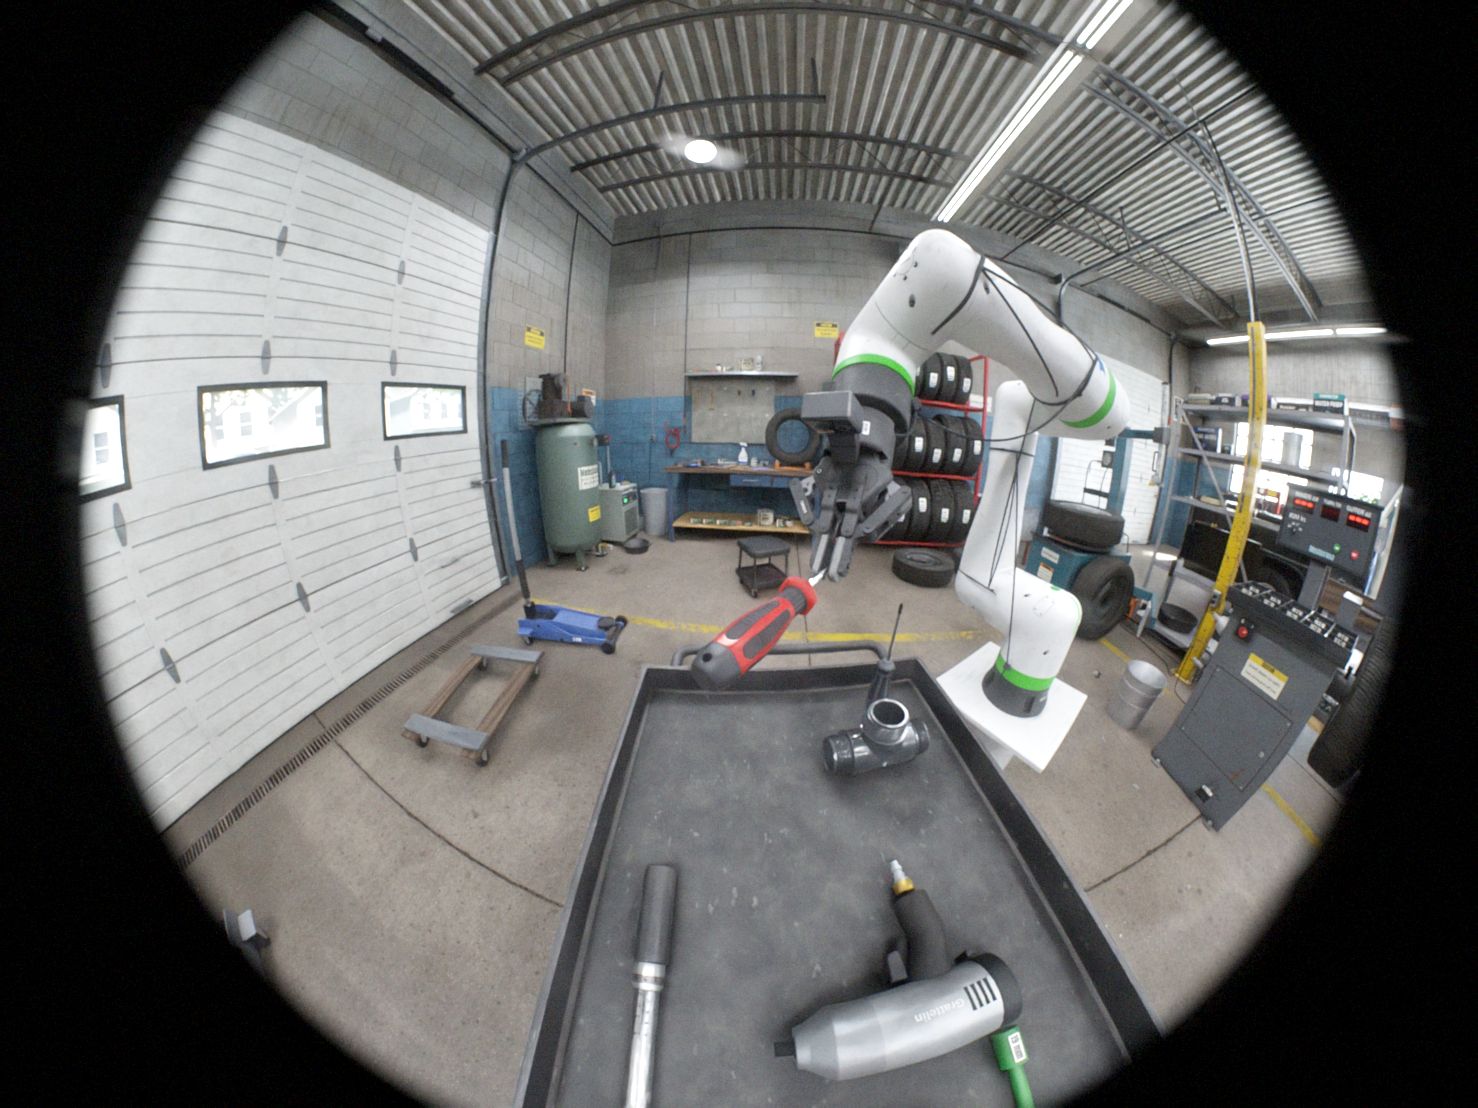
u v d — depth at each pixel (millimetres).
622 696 1464
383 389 1214
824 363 3744
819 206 3184
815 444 3556
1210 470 931
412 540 1540
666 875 204
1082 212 1711
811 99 1269
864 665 516
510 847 624
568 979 92
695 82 1406
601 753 1114
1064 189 1629
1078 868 404
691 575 2940
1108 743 818
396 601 1390
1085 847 458
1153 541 3536
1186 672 893
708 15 637
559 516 2724
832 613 2329
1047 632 416
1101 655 1416
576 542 2834
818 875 223
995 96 1002
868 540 286
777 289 3565
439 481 1762
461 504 1979
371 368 1101
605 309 3795
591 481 2878
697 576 2924
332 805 392
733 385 3915
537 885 531
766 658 1833
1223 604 729
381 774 642
